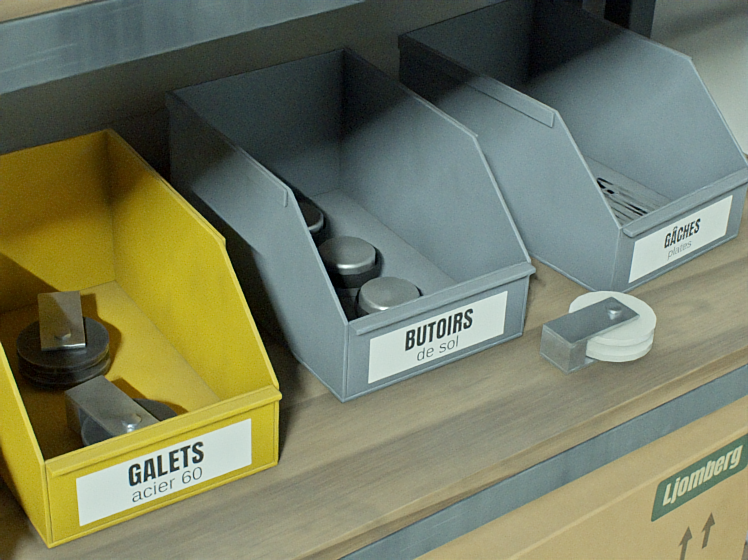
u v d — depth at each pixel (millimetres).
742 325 1101
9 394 864
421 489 939
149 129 1247
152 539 893
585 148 1294
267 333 1070
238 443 923
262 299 1063
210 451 913
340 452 965
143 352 1039
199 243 957
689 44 1617
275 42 1283
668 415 1059
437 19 1382
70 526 882
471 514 971
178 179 1126
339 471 950
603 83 1253
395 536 933
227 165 1050
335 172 1224
